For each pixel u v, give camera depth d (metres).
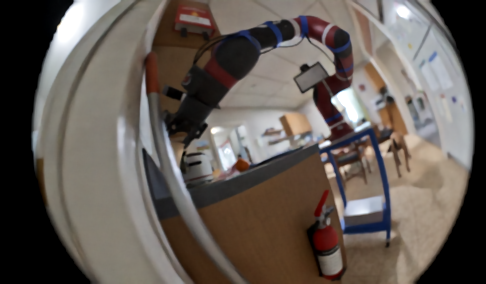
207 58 0.469
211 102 0.260
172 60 0.397
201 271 0.135
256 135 3.445
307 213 0.337
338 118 0.697
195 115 0.260
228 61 0.220
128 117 0.112
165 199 0.172
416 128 1.392
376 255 0.294
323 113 0.755
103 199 0.051
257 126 3.604
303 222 0.313
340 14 1.228
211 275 0.138
